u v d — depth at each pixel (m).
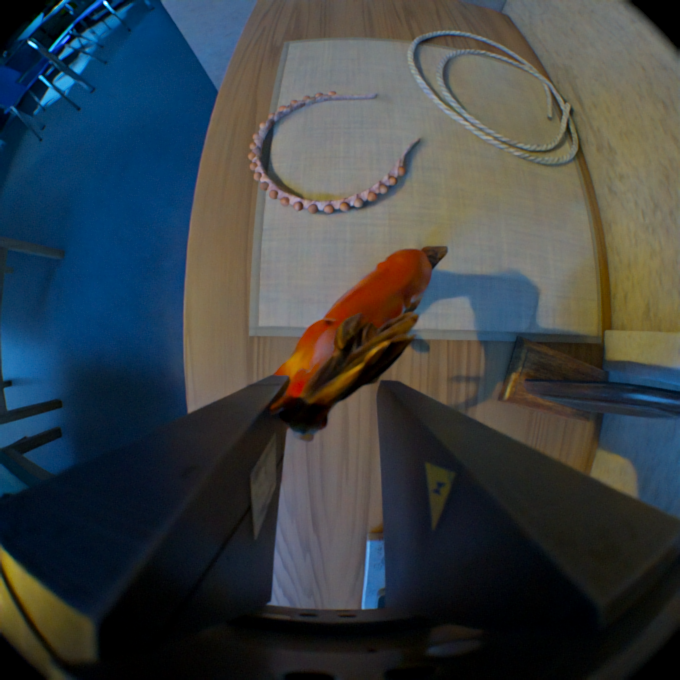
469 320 0.215
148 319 0.773
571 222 0.204
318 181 0.216
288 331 0.222
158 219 0.759
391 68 0.206
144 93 0.744
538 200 0.205
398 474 0.066
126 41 0.736
